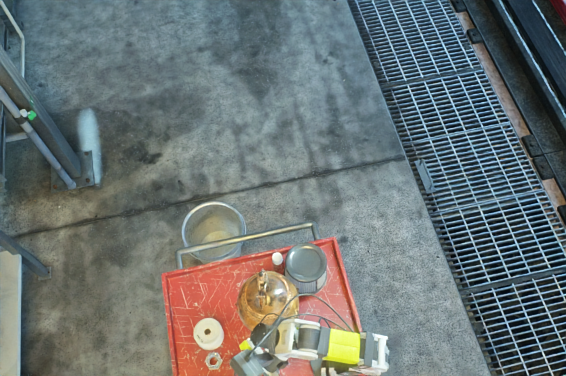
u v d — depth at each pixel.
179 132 2.981
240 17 3.378
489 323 3.015
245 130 2.978
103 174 2.866
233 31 3.324
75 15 3.419
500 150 2.880
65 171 2.778
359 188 2.792
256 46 3.263
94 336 2.465
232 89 3.113
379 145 2.912
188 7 3.429
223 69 3.185
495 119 2.974
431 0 3.423
